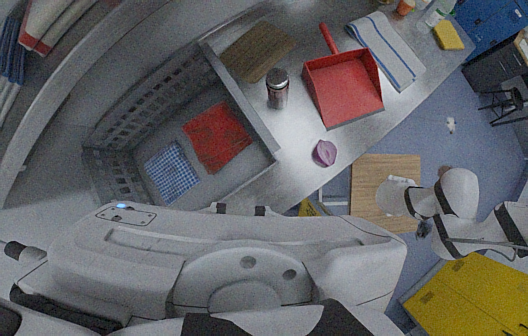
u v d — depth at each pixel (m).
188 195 0.506
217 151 0.497
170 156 0.499
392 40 0.563
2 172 0.102
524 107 1.163
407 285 1.251
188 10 0.405
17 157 0.117
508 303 0.471
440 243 0.308
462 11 1.123
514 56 0.846
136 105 0.386
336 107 0.534
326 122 0.528
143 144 0.527
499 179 1.345
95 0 0.113
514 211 0.175
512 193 1.310
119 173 0.528
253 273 0.056
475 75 1.351
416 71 0.545
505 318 0.417
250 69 0.554
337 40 0.568
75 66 0.124
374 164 0.671
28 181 0.202
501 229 0.185
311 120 0.534
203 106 0.538
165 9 0.356
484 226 0.222
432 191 0.381
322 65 0.534
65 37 0.112
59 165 0.304
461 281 0.899
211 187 0.508
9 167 0.110
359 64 0.552
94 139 0.353
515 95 1.013
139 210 0.088
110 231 0.060
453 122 1.436
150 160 0.500
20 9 0.102
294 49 0.564
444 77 0.551
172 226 0.081
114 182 0.389
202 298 0.051
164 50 0.474
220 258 0.054
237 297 0.052
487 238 0.209
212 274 0.053
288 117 0.536
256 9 0.531
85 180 0.371
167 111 0.545
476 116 1.443
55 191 0.263
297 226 0.108
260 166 0.514
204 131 0.501
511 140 1.399
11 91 0.097
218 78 0.539
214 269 0.053
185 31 0.465
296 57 0.560
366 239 0.092
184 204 0.502
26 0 0.102
